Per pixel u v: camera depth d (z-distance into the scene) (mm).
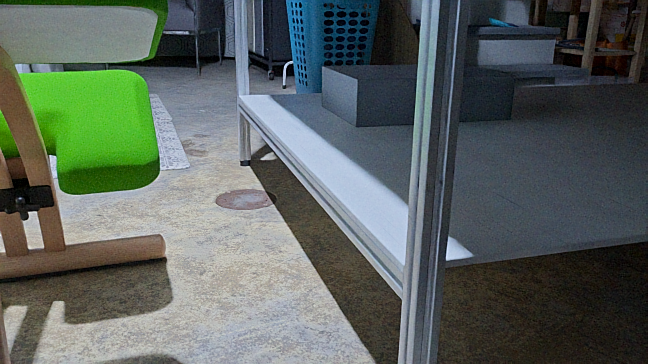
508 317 970
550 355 867
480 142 1210
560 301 1025
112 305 984
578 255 1215
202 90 3287
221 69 4274
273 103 1617
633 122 1447
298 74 3031
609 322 960
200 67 4372
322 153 1099
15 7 490
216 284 1063
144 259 1129
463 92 1385
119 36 639
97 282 1062
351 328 928
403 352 664
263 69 4322
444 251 610
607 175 992
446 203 592
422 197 583
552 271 1140
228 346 874
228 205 1472
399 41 2882
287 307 988
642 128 1378
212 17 4167
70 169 882
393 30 2933
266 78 3834
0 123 914
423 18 551
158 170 962
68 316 948
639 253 1230
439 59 539
